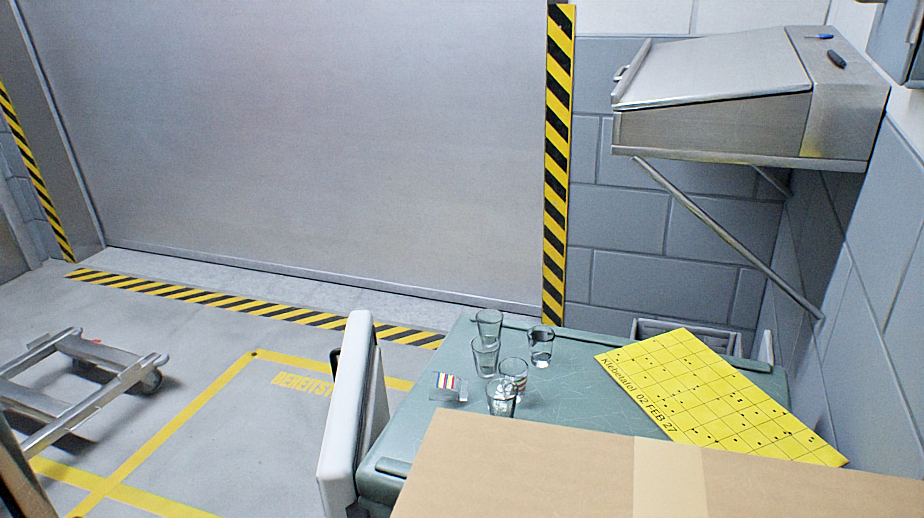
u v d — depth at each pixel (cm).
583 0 166.0
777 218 174.7
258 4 223.0
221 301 267.1
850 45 117.0
